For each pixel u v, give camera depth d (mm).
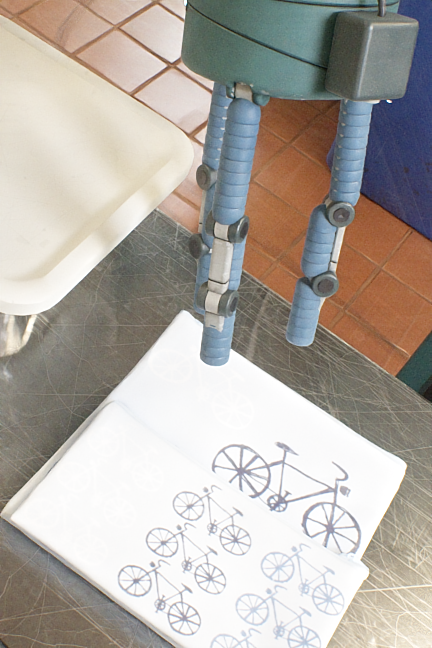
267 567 581
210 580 568
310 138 2293
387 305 2034
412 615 604
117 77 2247
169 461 606
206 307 524
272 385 666
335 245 550
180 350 665
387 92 457
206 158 564
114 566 553
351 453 652
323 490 631
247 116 477
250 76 466
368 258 2106
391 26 442
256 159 2202
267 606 567
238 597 567
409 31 448
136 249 725
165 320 692
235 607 562
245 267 1995
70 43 2275
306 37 454
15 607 544
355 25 440
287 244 2066
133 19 2390
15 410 618
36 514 561
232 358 670
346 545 611
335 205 535
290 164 2222
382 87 454
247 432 643
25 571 558
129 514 579
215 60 473
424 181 2104
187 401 642
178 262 728
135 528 574
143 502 587
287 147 2256
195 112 2243
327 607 571
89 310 680
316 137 2301
